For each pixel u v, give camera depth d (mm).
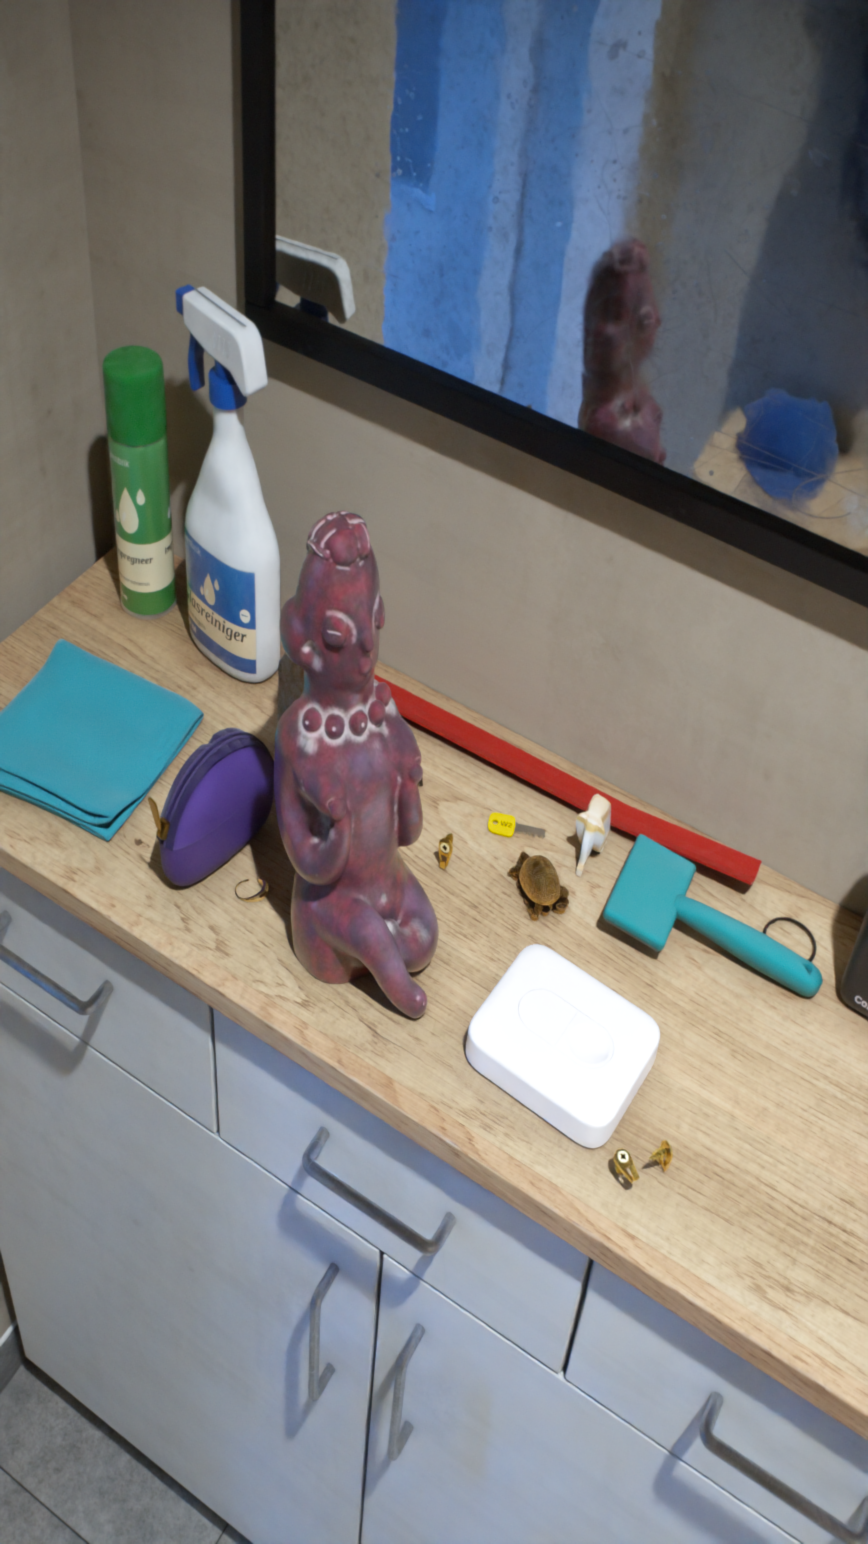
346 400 1110
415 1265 1055
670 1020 1002
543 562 1084
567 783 1151
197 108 1044
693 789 1116
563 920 1056
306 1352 1245
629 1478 1039
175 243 1125
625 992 1016
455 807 1126
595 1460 1054
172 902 1037
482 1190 951
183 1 1002
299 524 1210
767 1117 954
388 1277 1088
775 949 1020
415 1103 939
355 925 949
